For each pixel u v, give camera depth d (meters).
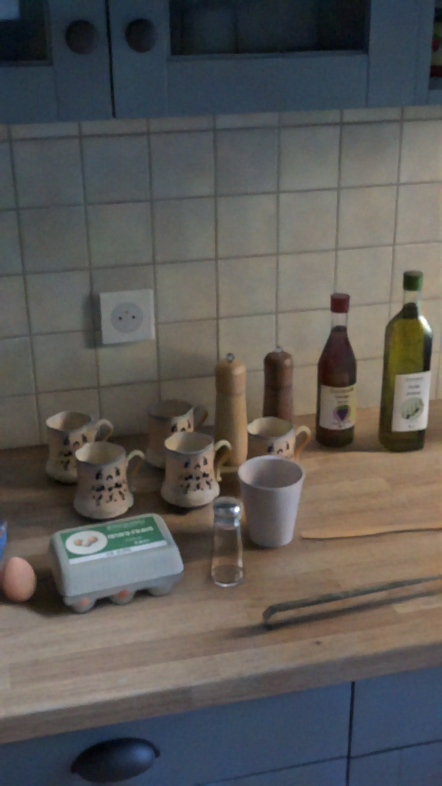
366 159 1.491
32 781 1.087
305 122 1.445
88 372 1.527
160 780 1.132
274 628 1.122
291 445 1.389
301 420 1.626
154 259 1.477
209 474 1.354
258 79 1.076
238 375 1.422
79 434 1.398
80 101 1.040
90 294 1.476
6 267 1.428
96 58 1.026
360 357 1.632
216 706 1.106
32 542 1.294
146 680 1.043
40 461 1.503
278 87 1.084
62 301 1.470
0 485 1.435
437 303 1.625
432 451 1.519
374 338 1.624
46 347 1.494
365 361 1.638
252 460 1.293
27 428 1.542
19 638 1.110
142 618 1.142
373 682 1.149
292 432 1.384
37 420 1.540
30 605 1.167
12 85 1.018
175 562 1.157
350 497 1.392
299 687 1.077
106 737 1.087
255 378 1.601
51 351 1.498
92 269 1.460
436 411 1.652
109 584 1.134
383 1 1.073
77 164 1.392
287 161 1.463
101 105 1.047
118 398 1.558
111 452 1.359
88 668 1.062
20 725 1.007
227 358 1.427
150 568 1.147
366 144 1.481
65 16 1.003
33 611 1.156
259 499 1.236
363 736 1.182
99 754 1.081
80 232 1.433
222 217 1.475
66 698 1.019
